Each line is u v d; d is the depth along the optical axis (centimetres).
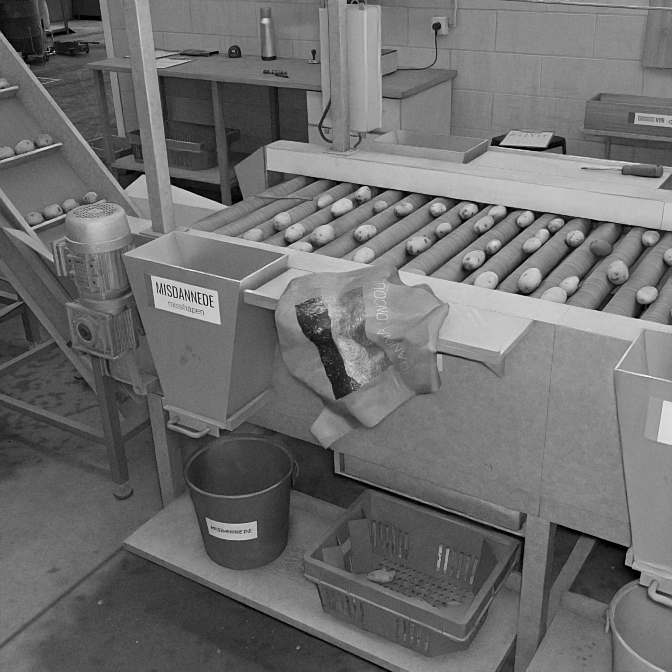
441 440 182.5
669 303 182.9
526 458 172.7
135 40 186.3
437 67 464.9
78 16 1467.9
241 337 181.5
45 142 294.4
